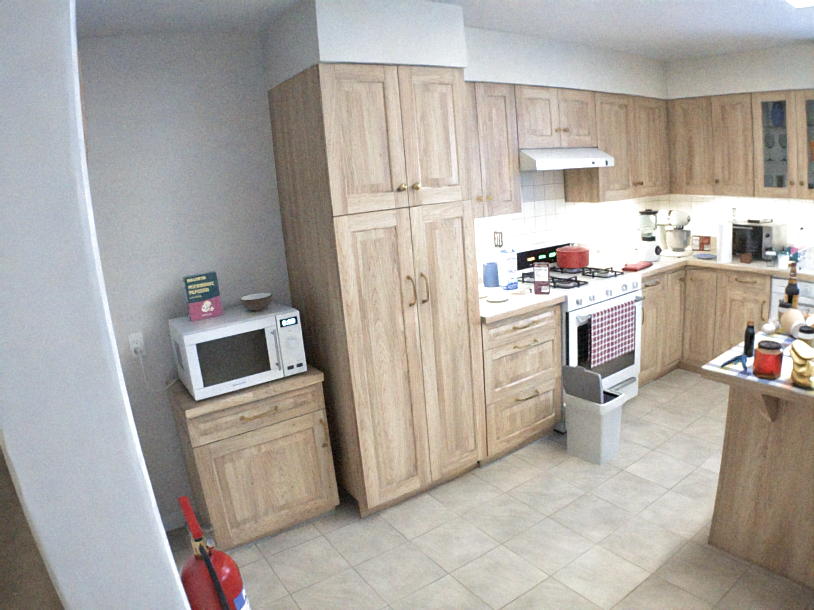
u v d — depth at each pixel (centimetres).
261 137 263.2
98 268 49.9
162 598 55.7
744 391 193.6
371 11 216.9
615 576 207.5
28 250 44.3
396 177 239.6
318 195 233.2
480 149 299.9
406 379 259.6
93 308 48.5
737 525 202.7
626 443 314.8
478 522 256.6
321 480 260.3
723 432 310.1
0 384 44.2
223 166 255.0
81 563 50.1
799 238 361.3
